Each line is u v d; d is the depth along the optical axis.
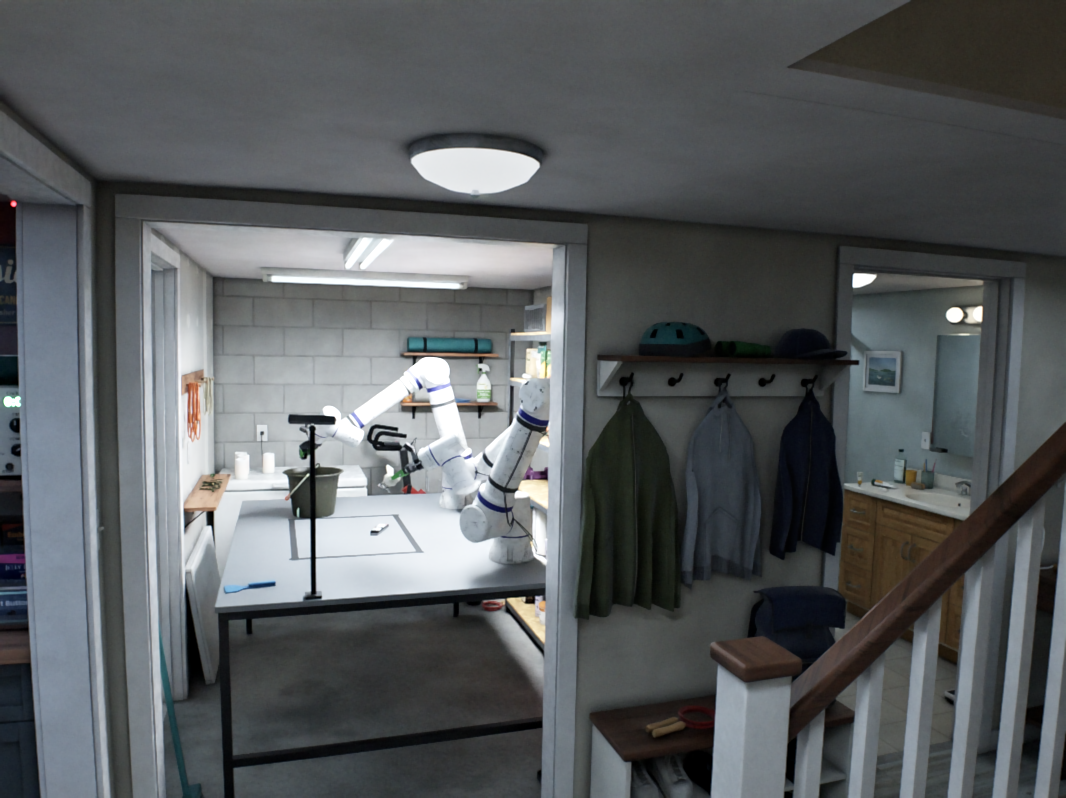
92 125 1.517
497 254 3.655
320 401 5.472
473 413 5.822
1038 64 1.311
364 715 3.519
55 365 1.869
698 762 2.588
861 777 1.361
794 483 2.730
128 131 1.564
